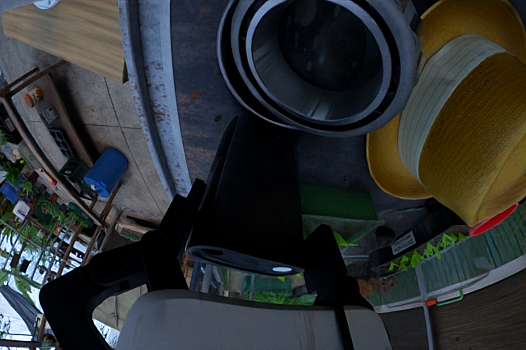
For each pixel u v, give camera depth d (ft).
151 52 0.422
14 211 3.147
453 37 0.253
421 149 0.427
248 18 0.245
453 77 0.265
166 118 0.611
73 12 0.363
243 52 0.319
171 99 0.523
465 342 0.655
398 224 1.108
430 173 0.417
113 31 0.498
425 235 0.999
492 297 0.627
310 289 0.321
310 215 0.669
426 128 0.380
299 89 0.408
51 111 2.429
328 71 0.437
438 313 1.167
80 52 0.529
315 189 0.781
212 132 0.625
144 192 5.870
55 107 2.483
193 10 0.326
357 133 0.325
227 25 0.308
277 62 0.376
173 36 0.374
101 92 2.919
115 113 3.380
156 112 0.590
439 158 0.356
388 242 1.005
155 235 0.197
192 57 0.425
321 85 0.472
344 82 0.455
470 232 0.588
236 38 0.274
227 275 2.836
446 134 0.314
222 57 0.351
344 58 0.402
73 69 2.364
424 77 0.352
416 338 1.274
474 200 0.260
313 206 0.716
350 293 0.252
